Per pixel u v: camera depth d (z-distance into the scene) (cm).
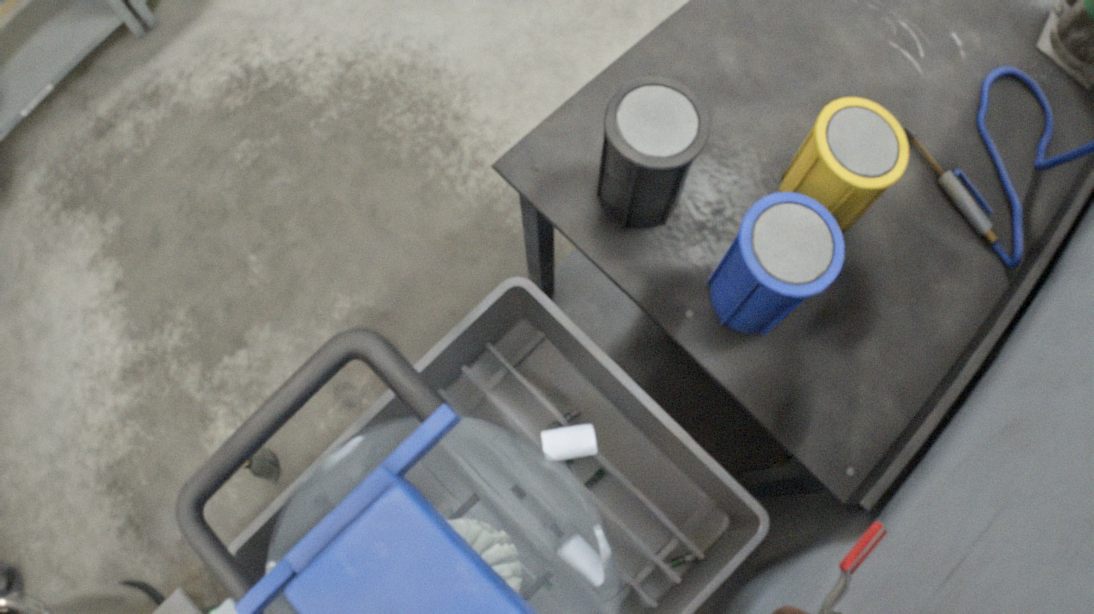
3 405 175.4
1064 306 88.3
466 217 190.3
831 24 115.0
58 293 184.1
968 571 60.8
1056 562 48.8
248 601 43.7
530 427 116.6
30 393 176.6
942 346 101.2
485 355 119.4
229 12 207.7
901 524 84.5
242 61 202.8
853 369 100.3
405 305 184.3
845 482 96.3
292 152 194.8
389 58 202.7
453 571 40.2
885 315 102.3
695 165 107.7
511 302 109.6
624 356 163.6
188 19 207.3
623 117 85.9
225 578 44.3
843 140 85.8
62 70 188.3
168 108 199.0
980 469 76.2
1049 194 108.0
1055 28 113.5
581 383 118.4
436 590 39.9
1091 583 42.5
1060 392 71.2
